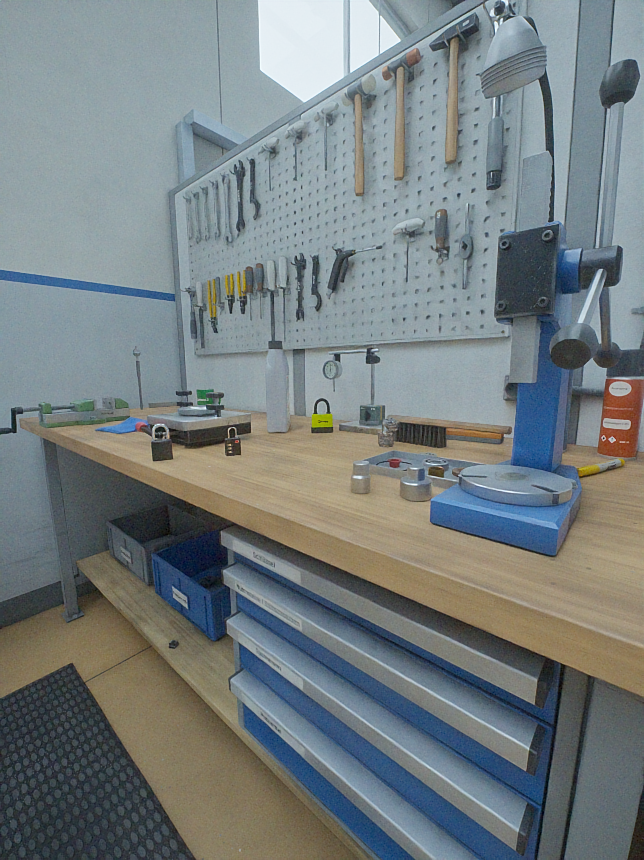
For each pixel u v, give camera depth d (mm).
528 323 422
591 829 328
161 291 1948
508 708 383
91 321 1720
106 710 1192
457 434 948
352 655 476
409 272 1093
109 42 1643
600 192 796
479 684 402
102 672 1347
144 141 1804
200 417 931
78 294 1669
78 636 1532
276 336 1501
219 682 1015
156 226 1893
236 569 662
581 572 334
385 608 433
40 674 1335
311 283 1344
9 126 1427
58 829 863
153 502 2035
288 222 1378
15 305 1506
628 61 355
